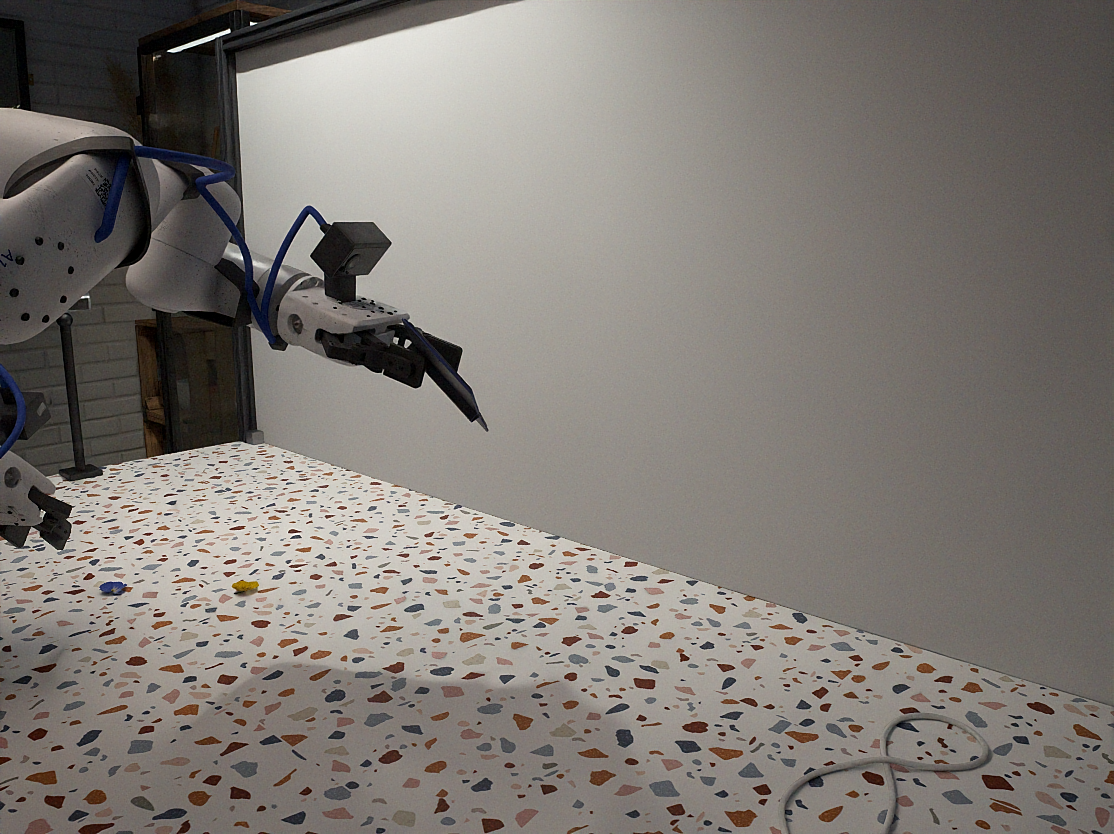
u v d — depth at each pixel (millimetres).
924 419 899
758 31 958
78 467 1585
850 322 938
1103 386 780
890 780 698
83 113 2699
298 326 838
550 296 1232
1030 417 828
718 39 993
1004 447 848
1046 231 794
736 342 1039
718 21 989
